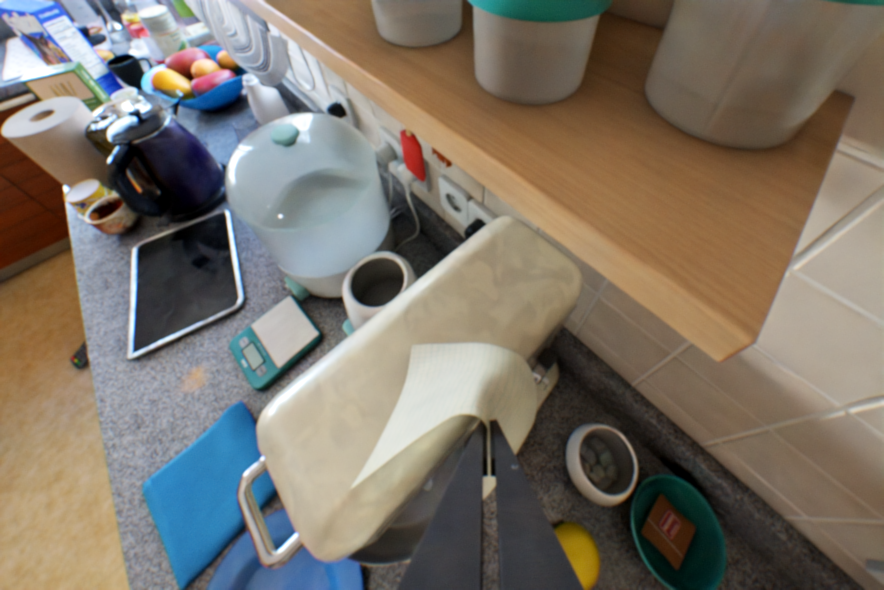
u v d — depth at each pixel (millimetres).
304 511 227
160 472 487
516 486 115
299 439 252
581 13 133
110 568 967
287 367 586
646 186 131
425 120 166
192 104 1008
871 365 232
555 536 93
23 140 744
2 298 1552
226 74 1043
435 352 291
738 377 330
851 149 186
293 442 251
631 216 122
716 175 135
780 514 387
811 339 256
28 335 1436
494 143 149
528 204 138
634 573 421
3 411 1240
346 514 226
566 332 540
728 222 119
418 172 543
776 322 271
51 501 1068
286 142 522
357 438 253
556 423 537
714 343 102
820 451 300
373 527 235
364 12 248
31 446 1168
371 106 677
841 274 219
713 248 112
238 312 664
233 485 478
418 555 87
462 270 348
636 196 128
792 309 256
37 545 996
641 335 413
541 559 85
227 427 518
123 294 688
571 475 460
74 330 1453
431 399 206
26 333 1442
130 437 522
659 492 465
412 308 322
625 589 411
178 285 692
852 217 201
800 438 310
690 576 403
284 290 695
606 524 454
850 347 237
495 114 163
